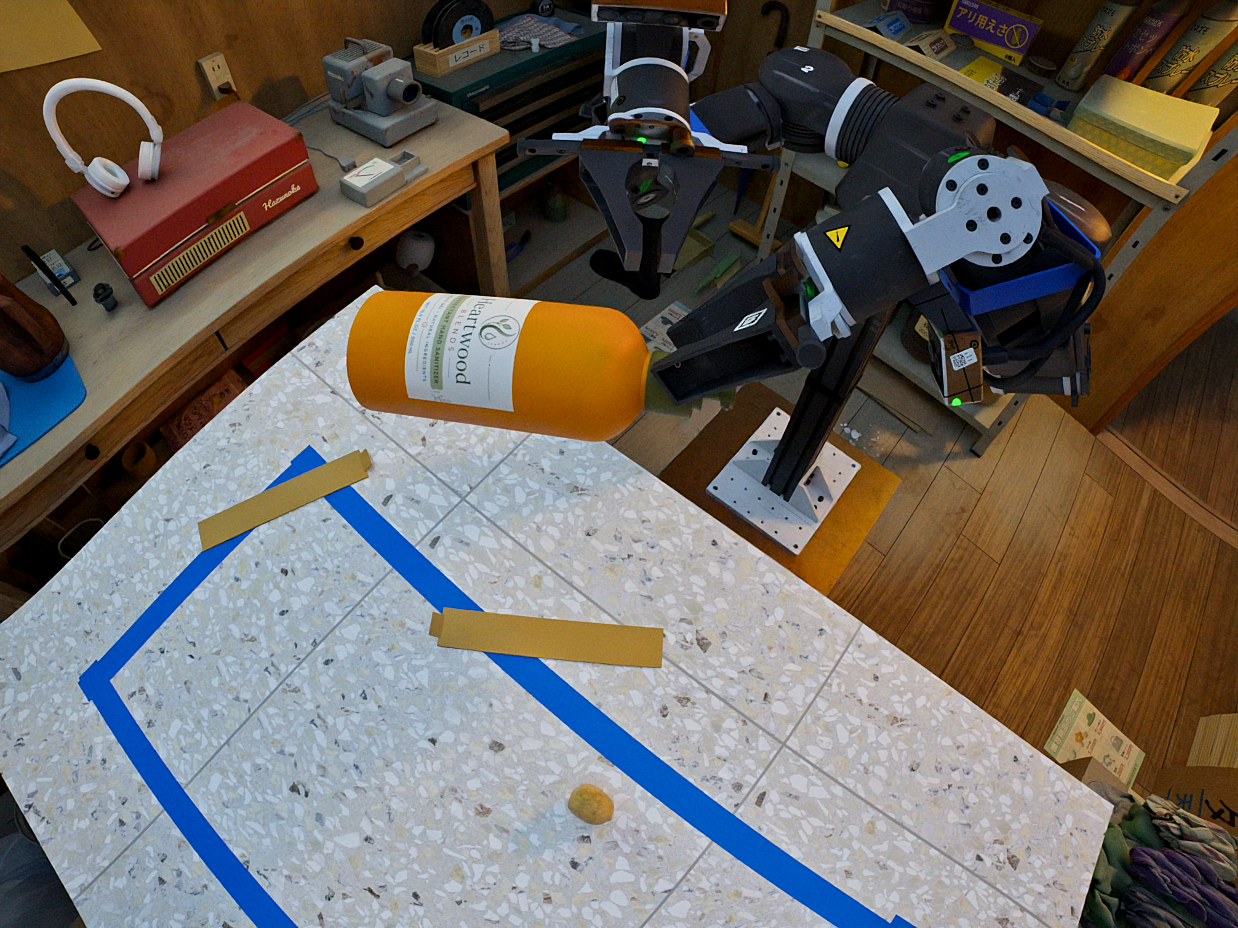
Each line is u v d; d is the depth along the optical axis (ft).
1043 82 3.936
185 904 1.855
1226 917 2.901
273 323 5.629
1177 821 3.133
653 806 2.177
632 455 5.814
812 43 4.249
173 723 2.194
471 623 2.487
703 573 2.632
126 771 2.071
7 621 2.335
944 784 2.198
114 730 2.146
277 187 3.407
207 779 2.100
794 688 2.404
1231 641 4.976
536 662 2.430
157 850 1.938
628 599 2.569
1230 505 5.795
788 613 2.555
